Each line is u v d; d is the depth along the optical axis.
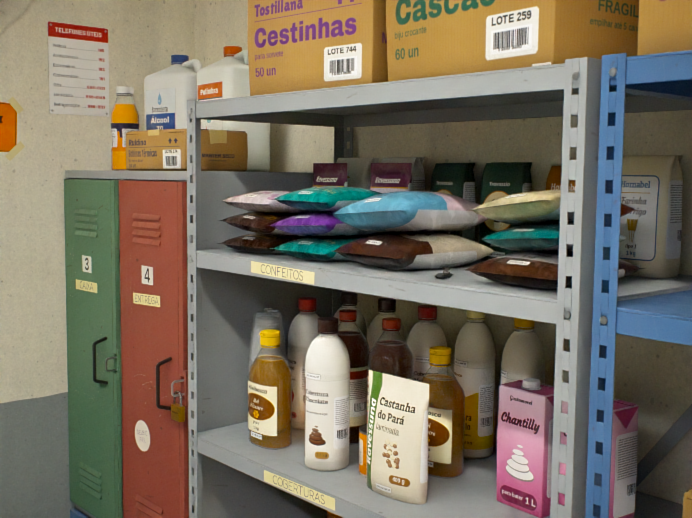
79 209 2.173
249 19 1.720
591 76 1.067
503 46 1.251
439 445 1.546
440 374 1.601
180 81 2.209
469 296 1.222
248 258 1.619
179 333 1.844
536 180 1.645
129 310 2.006
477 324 1.659
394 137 1.921
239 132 1.949
